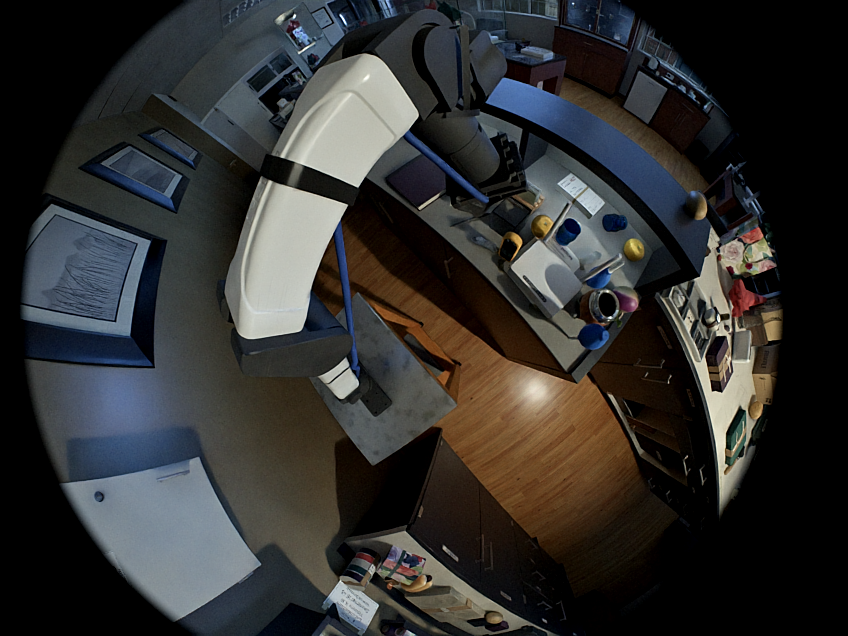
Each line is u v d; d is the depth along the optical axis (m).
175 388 0.384
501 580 0.319
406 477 0.800
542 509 0.852
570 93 1.144
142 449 0.177
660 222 0.166
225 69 0.899
